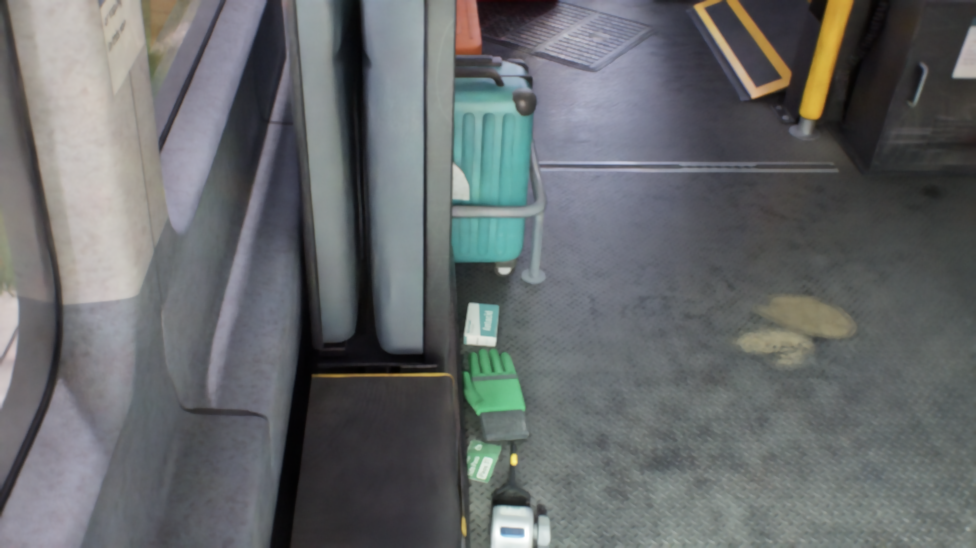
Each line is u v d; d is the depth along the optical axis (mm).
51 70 625
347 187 1103
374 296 1185
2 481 646
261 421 905
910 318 2017
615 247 2192
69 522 637
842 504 1602
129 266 732
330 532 981
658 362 1873
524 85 1849
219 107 1127
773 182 2457
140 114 735
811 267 2155
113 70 659
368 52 990
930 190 2448
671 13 3391
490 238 1987
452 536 981
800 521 1569
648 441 1700
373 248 1136
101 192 687
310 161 1064
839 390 1828
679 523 1555
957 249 2235
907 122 2414
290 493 1167
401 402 1137
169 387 868
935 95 2373
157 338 819
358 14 1201
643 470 1645
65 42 617
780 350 1917
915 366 1893
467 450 1665
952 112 2404
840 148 2618
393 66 989
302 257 1196
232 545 788
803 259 2180
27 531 623
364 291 1568
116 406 724
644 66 3015
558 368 1848
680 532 1541
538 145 2572
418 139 1040
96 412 714
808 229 2282
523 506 1563
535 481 1615
